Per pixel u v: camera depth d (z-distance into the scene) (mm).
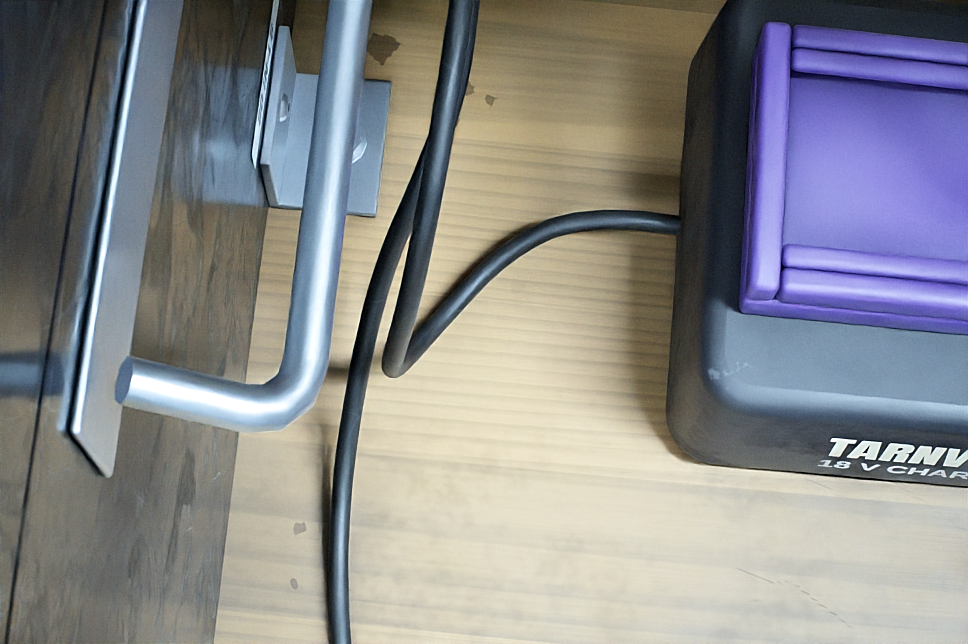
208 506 496
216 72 442
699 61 553
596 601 537
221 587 535
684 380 520
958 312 485
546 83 579
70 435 322
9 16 257
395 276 561
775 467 538
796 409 499
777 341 501
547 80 579
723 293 505
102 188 330
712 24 542
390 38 582
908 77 499
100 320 328
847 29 527
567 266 564
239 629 532
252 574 536
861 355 501
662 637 534
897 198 500
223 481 521
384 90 574
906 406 498
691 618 536
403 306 468
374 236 565
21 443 288
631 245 566
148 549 410
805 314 497
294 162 567
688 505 545
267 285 560
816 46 501
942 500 547
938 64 500
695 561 541
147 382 331
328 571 532
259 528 540
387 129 574
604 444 549
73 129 303
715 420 511
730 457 533
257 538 539
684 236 546
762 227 486
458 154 572
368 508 542
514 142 574
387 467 546
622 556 540
